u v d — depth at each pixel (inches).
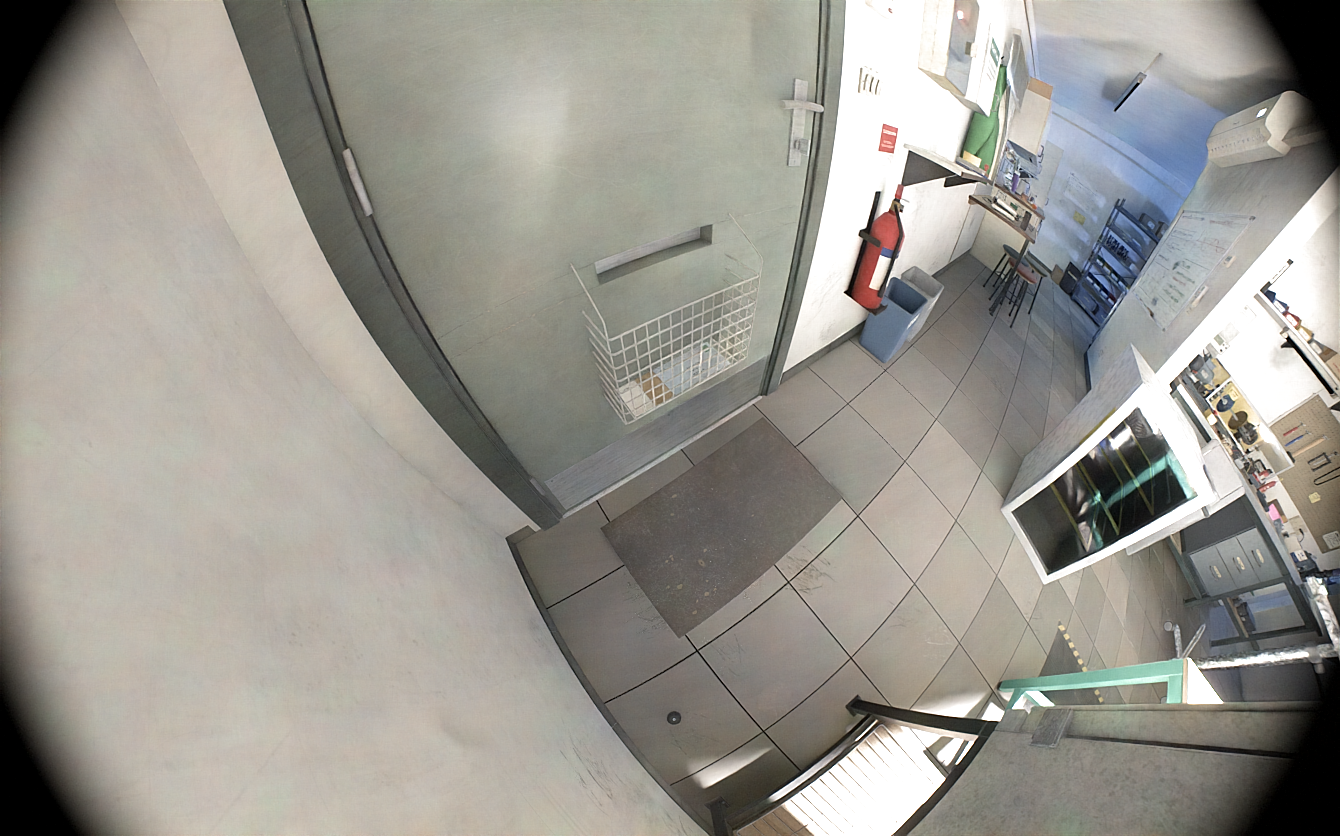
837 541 38.41
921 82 20.06
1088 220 57.23
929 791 11.51
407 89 7.30
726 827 14.24
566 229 18.64
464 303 17.90
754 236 27.86
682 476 44.94
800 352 50.25
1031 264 58.43
